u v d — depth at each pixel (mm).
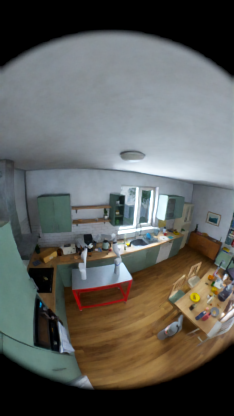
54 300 993
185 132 400
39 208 1689
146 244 2718
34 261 1656
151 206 3153
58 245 2309
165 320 1172
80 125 459
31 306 451
